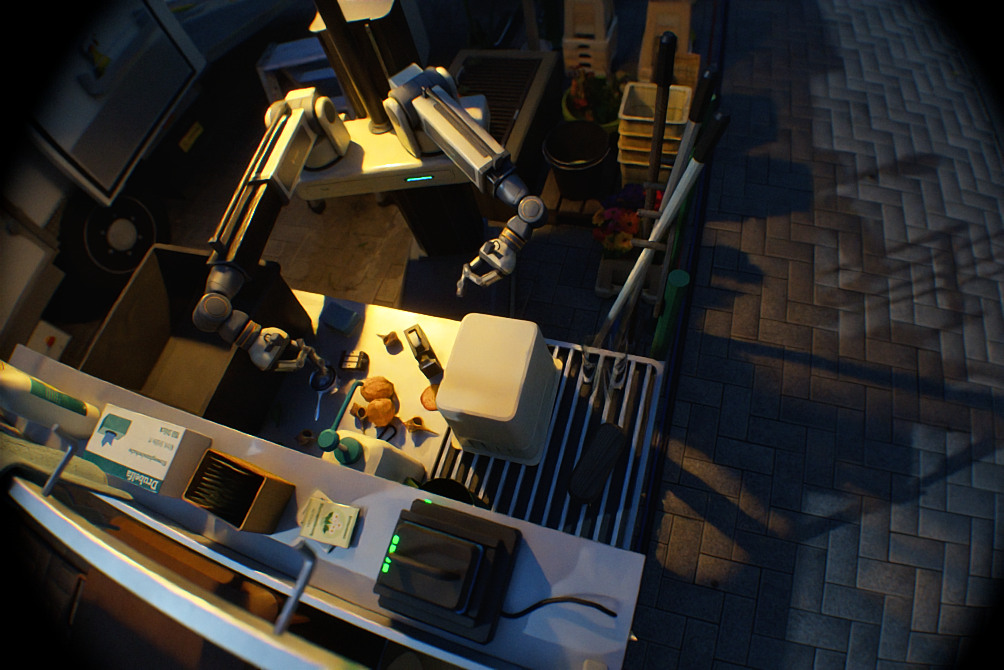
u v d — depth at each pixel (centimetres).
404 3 267.0
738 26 283.1
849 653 139.6
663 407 186.2
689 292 205.1
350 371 121.6
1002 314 178.7
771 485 167.8
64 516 35.1
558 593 57.0
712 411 182.4
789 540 158.8
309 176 130.0
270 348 94.7
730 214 220.6
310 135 119.2
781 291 199.6
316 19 116.2
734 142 239.6
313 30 113.6
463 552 52.5
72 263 213.4
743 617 150.6
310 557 32.3
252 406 113.2
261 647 28.7
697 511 167.8
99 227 222.6
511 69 239.7
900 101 237.7
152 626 87.8
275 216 106.5
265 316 110.4
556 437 105.7
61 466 39.3
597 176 209.5
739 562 158.7
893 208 208.8
